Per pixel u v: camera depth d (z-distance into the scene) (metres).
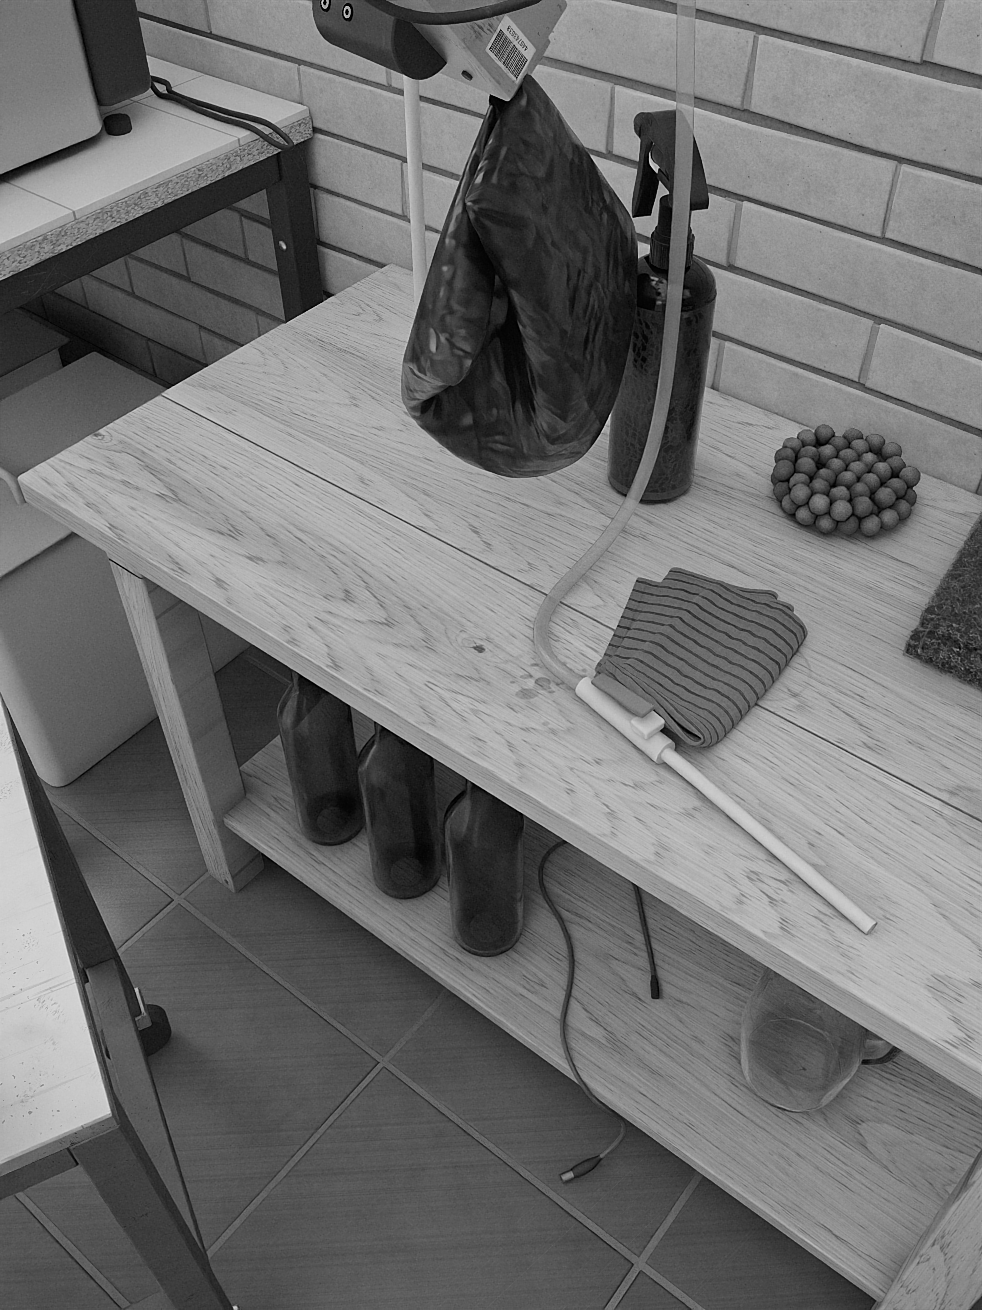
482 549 0.951
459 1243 1.151
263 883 1.443
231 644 1.685
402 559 0.943
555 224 0.714
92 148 1.166
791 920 0.711
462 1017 1.318
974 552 0.870
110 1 1.104
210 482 1.016
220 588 0.921
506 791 0.797
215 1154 1.213
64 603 1.397
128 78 1.155
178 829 1.500
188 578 0.930
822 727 0.817
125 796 1.538
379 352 1.158
